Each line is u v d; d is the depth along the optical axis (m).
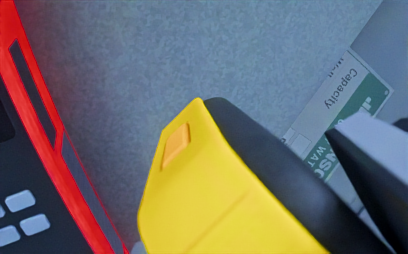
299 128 0.253
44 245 0.154
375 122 0.056
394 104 0.281
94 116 0.190
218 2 0.197
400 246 0.052
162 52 0.194
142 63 0.191
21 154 0.138
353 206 0.307
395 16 0.254
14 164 0.138
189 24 0.195
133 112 0.198
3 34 0.128
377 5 0.237
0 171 0.136
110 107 0.192
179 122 0.096
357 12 0.233
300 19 0.219
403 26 0.260
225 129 0.063
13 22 0.145
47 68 0.172
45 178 0.146
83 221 0.157
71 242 0.160
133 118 0.199
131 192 0.213
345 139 0.057
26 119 0.133
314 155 0.266
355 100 0.264
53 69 0.173
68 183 0.154
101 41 0.179
